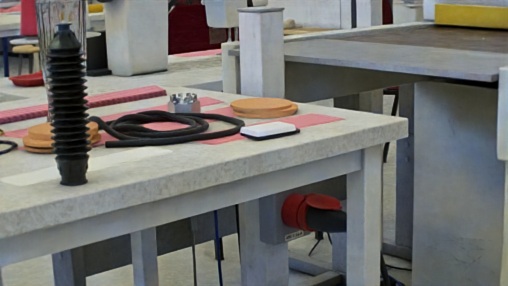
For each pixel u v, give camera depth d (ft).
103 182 3.448
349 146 4.280
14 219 3.109
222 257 10.472
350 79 6.999
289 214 5.476
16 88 7.064
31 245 3.313
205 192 3.870
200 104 5.132
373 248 4.676
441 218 7.822
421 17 10.050
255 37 5.451
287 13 24.902
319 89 6.773
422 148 7.857
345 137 4.251
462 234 7.678
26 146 4.055
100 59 7.763
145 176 3.524
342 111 4.811
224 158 3.793
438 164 7.754
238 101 4.882
